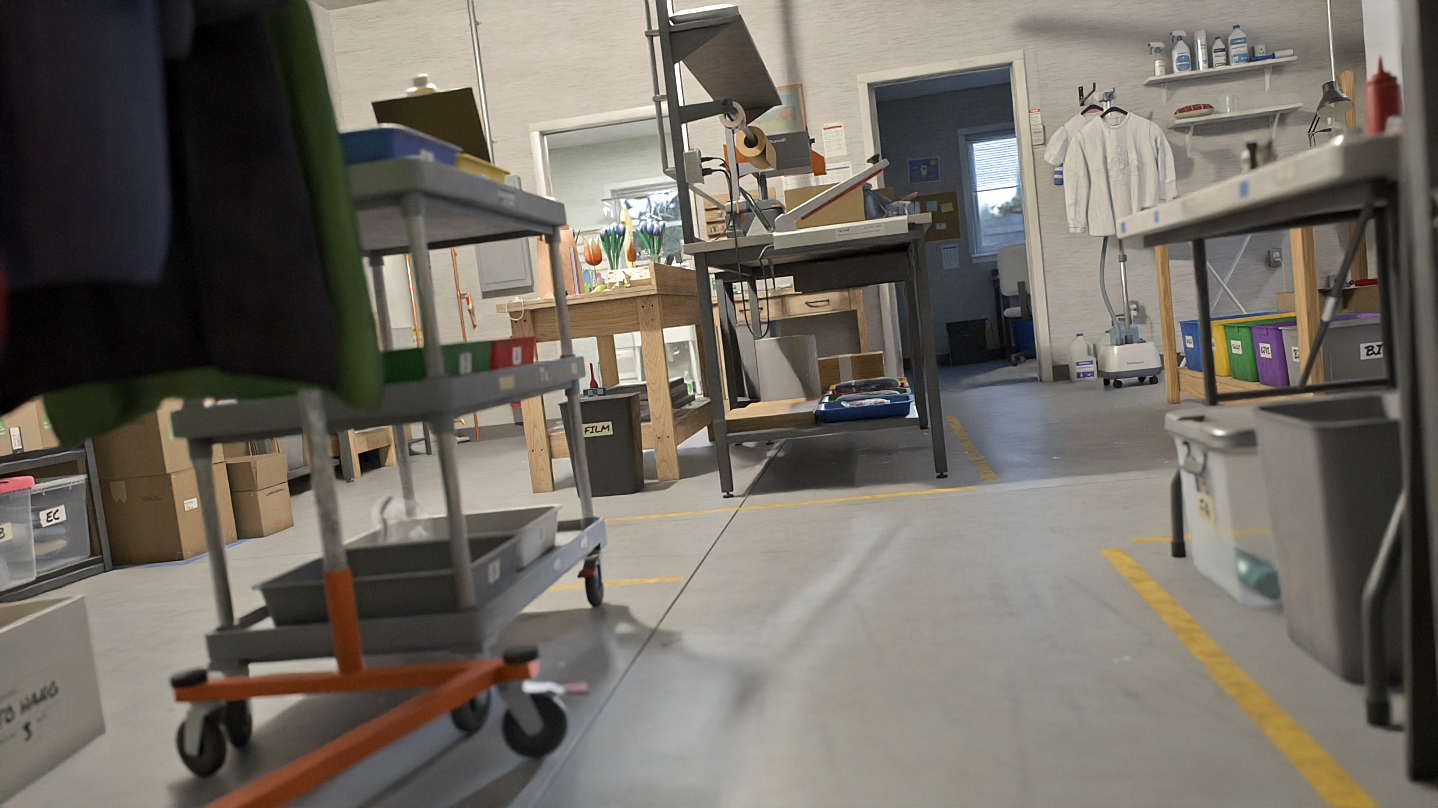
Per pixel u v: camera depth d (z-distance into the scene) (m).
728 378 5.439
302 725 1.916
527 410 4.542
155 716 2.070
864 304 7.127
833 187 3.595
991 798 1.335
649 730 1.697
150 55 0.991
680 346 10.377
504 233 2.492
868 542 2.865
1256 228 2.226
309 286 1.225
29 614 1.981
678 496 4.031
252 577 3.400
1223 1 6.634
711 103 3.731
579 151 10.337
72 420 1.427
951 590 2.301
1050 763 1.413
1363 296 4.443
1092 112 6.715
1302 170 1.351
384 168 1.707
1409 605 1.209
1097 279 6.899
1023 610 2.098
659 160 10.234
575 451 2.516
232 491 4.218
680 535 3.267
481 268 7.393
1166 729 1.476
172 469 3.886
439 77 7.396
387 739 1.395
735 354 5.745
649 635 2.229
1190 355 4.909
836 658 1.941
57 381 1.268
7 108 0.997
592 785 1.513
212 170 1.209
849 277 4.723
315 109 1.322
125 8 0.970
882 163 3.564
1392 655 1.530
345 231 1.331
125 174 0.964
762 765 1.513
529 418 4.544
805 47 7.023
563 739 1.635
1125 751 1.423
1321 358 3.369
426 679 1.625
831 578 2.526
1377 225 2.197
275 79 1.217
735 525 3.324
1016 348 9.568
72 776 1.794
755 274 5.274
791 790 1.423
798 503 3.579
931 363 3.711
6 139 1.003
